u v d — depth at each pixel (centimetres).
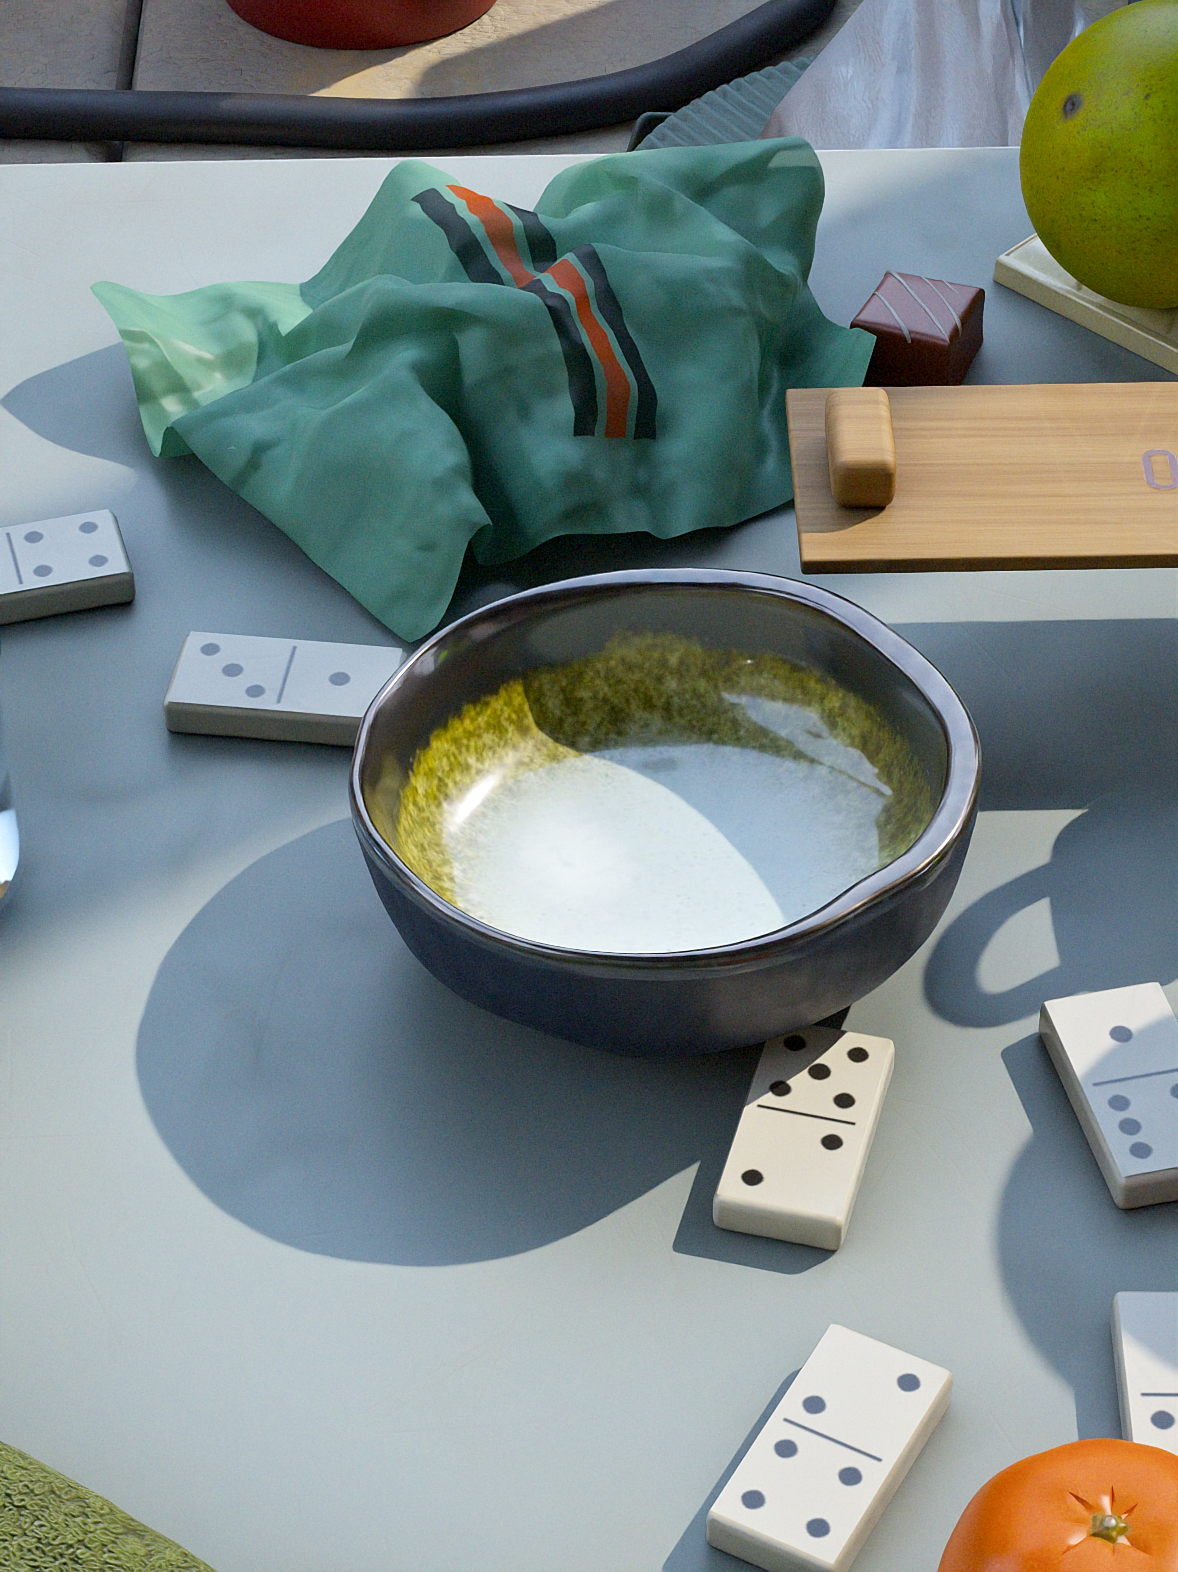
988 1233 68.0
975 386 79.5
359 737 71.8
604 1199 68.7
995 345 88.0
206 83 209.3
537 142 204.5
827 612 74.3
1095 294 88.5
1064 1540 58.4
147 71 210.7
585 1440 64.6
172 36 213.0
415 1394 65.4
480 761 74.9
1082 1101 69.4
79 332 88.8
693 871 73.3
